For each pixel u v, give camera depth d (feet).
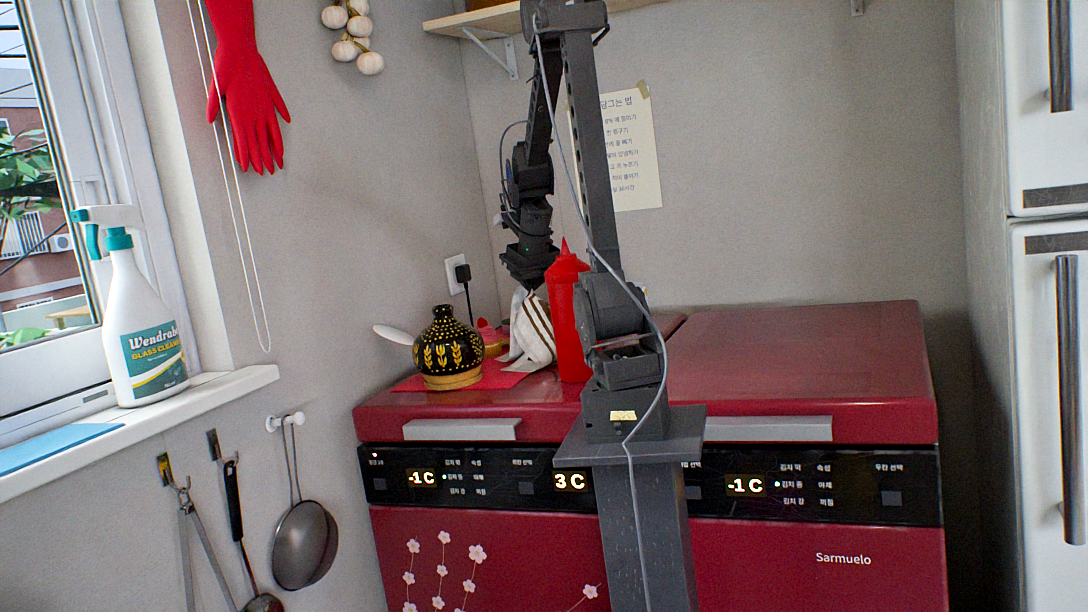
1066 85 2.832
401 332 5.193
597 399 3.313
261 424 4.245
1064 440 3.086
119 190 3.917
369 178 5.252
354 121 5.142
